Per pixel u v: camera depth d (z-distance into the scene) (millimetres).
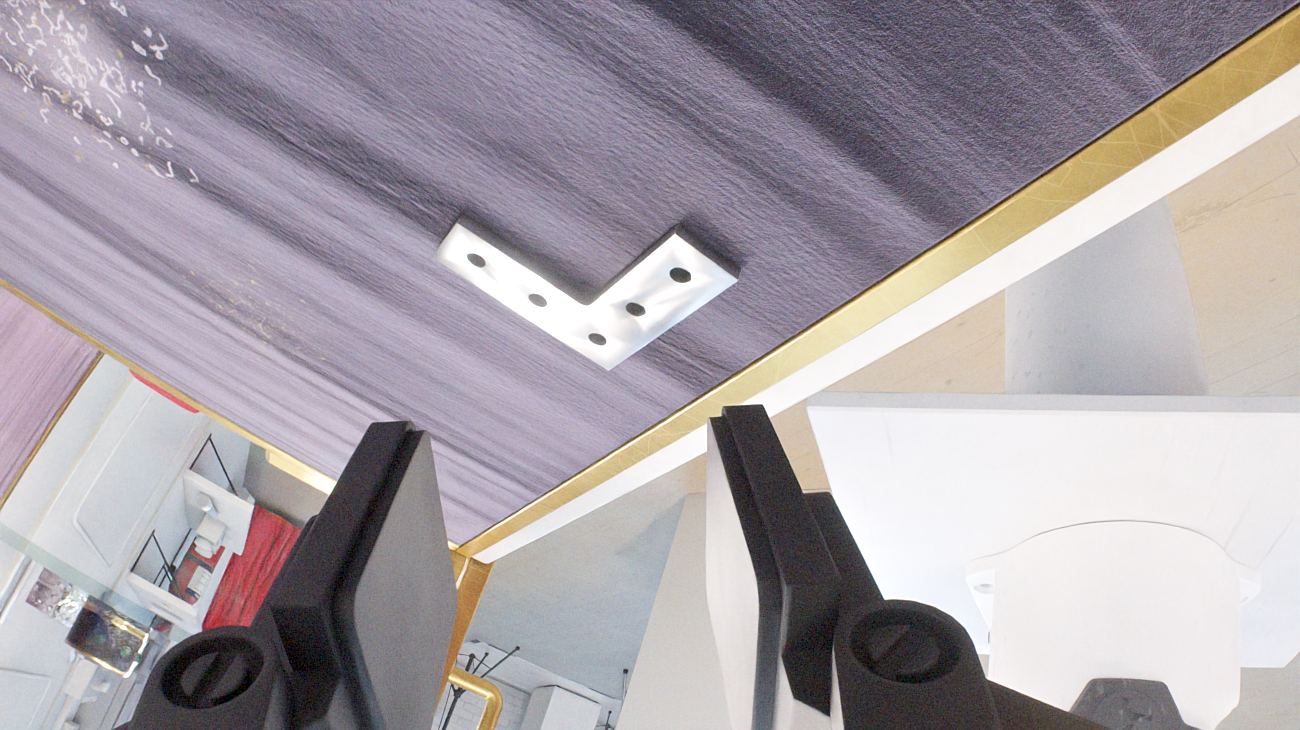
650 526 2687
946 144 139
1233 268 1164
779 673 68
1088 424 326
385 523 77
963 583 486
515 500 337
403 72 162
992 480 383
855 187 154
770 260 178
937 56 126
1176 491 344
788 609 65
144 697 54
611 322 207
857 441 389
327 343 272
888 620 65
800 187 159
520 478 316
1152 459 331
